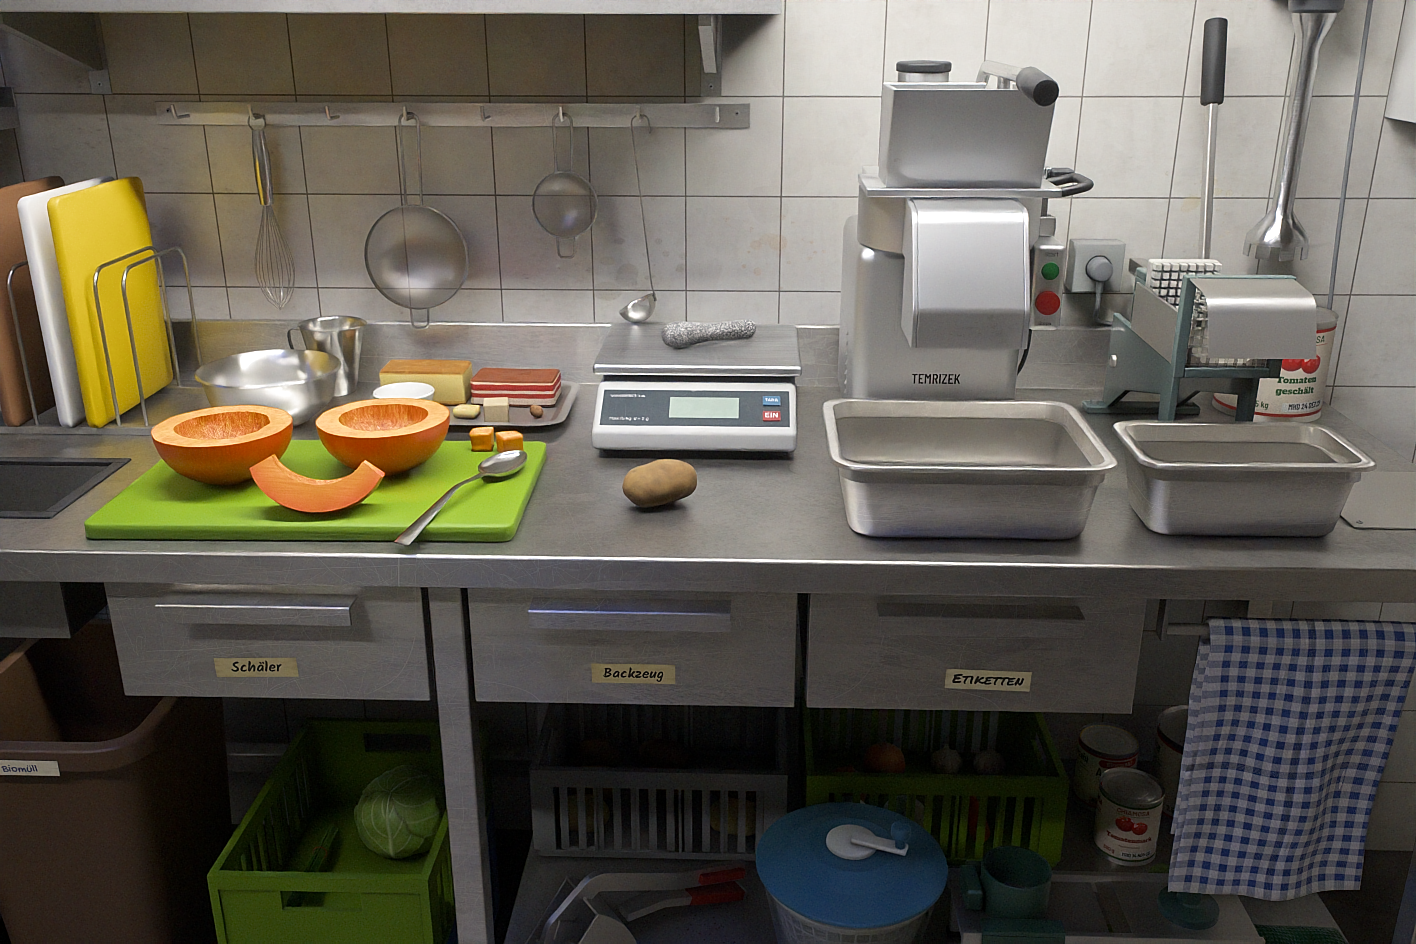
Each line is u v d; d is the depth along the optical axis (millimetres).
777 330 1937
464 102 1919
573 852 1987
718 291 2009
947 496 1417
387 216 1948
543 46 1886
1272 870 1529
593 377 2038
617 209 1968
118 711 1943
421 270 2014
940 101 1445
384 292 1973
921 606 1435
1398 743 2256
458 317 2040
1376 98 1871
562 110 1914
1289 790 1490
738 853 1978
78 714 1931
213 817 1887
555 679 1495
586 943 1709
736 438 1689
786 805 1941
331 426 1549
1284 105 1879
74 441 1775
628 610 1426
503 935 2123
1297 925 1858
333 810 2081
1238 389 1639
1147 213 1941
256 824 1826
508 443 1650
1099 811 1998
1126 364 1793
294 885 1688
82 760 1581
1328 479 1407
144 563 1424
